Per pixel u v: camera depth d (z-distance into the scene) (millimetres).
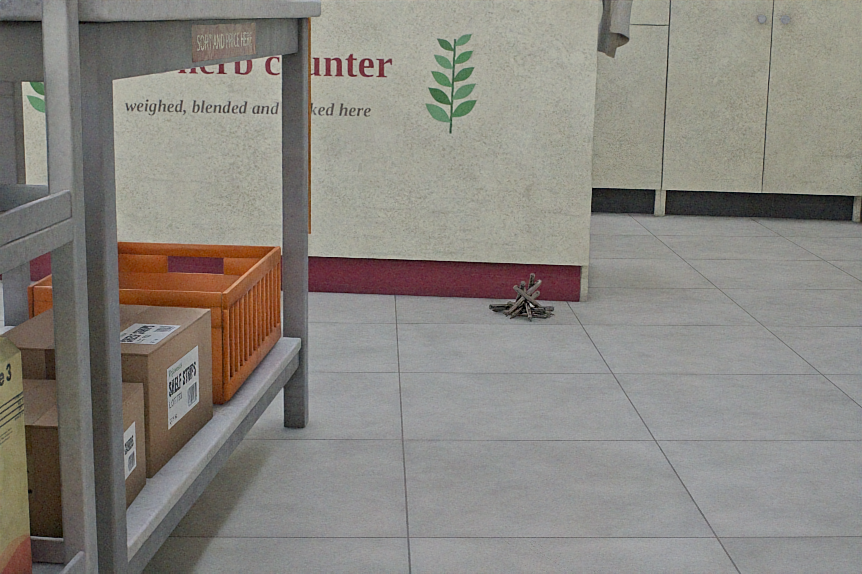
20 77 1318
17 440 1168
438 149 3474
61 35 1162
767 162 4959
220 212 3567
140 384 1611
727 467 2257
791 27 4854
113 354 1369
